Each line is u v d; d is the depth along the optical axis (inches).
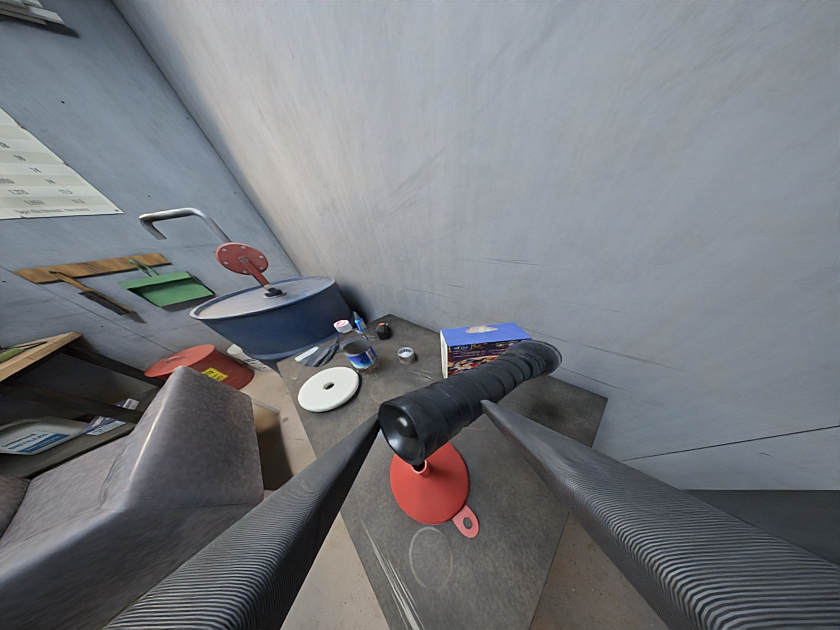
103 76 30.72
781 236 5.89
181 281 46.68
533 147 8.31
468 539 8.51
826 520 14.24
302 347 29.43
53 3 26.48
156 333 49.38
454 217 12.96
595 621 18.84
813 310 6.30
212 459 21.69
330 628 20.34
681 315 8.48
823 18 4.11
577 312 11.42
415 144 11.65
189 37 20.89
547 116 7.51
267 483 33.54
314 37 11.71
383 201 16.56
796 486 9.55
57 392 32.44
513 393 15.00
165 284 45.23
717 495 18.90
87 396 47.01
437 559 8.12
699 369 9.24
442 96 9.32
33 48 26.99
